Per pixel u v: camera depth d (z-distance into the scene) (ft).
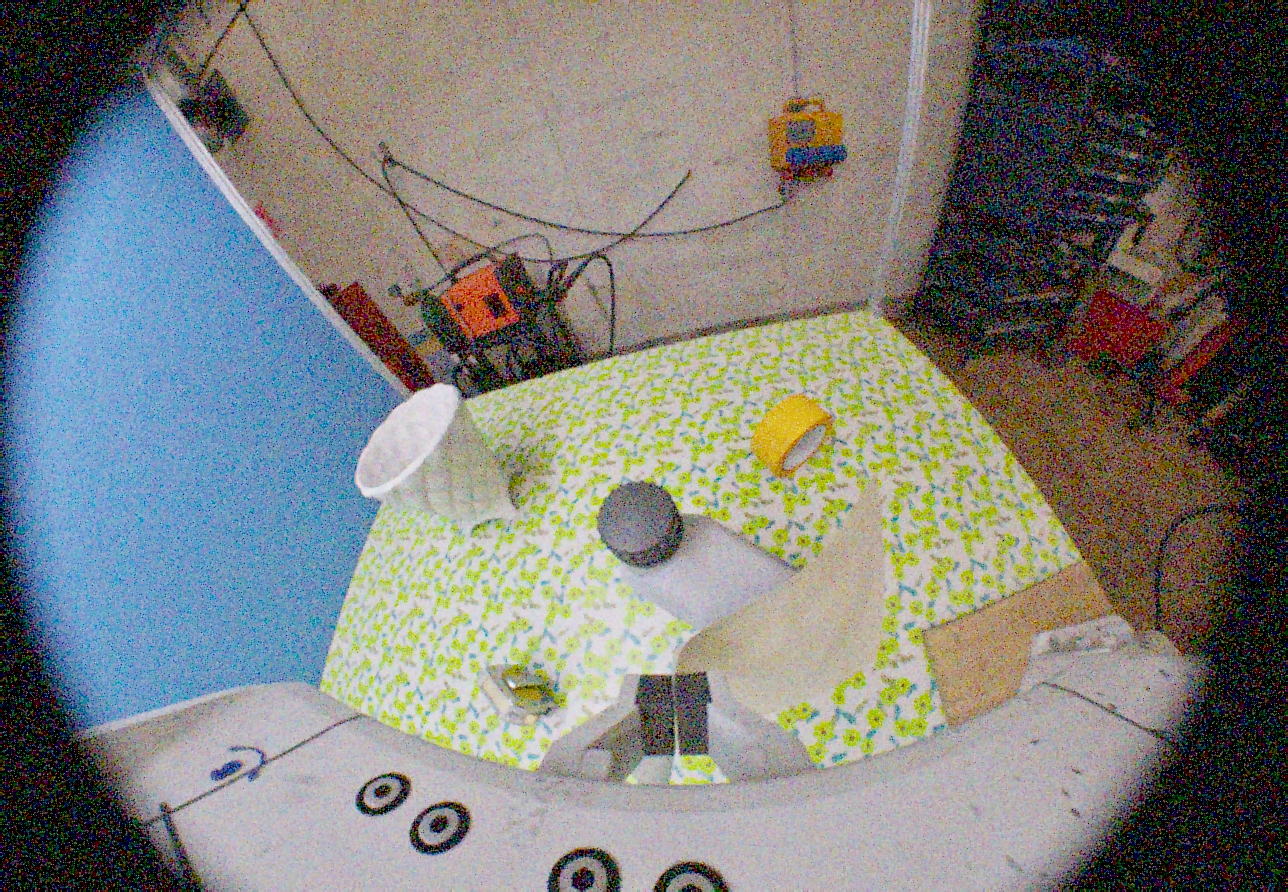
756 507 1.207
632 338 5.413
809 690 0.476
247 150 1.740
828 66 1.906
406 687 1.016
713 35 1.830
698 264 4.291
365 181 2.713
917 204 3.062
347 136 2.177
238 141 1.591
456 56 1.819
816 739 0.613
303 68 1.332
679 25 1.765
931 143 2.300
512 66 2.033
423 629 1.211
